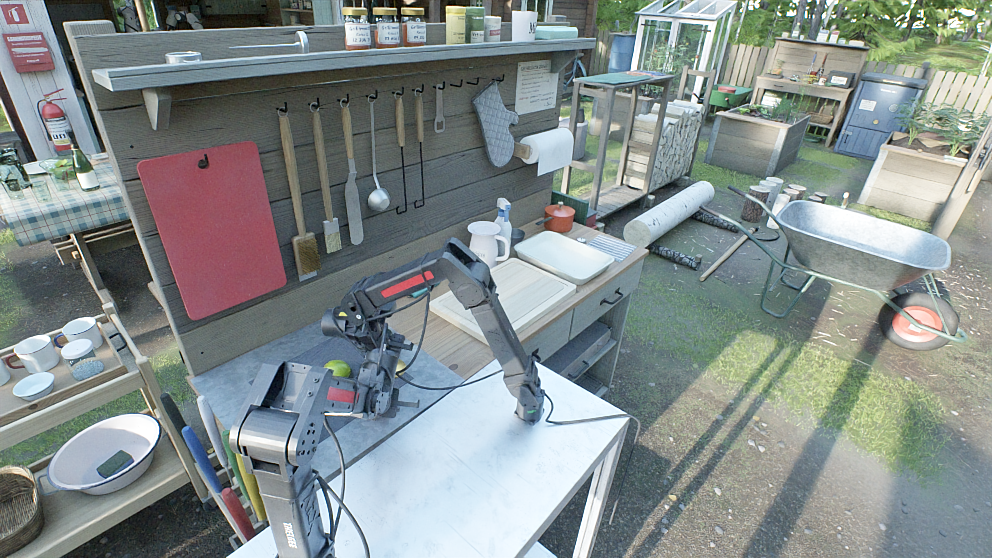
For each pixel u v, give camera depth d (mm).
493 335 958
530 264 1746
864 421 2285
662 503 1876
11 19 3671
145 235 977
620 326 2077
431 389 1080
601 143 3484
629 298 1994
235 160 1041
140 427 1696
